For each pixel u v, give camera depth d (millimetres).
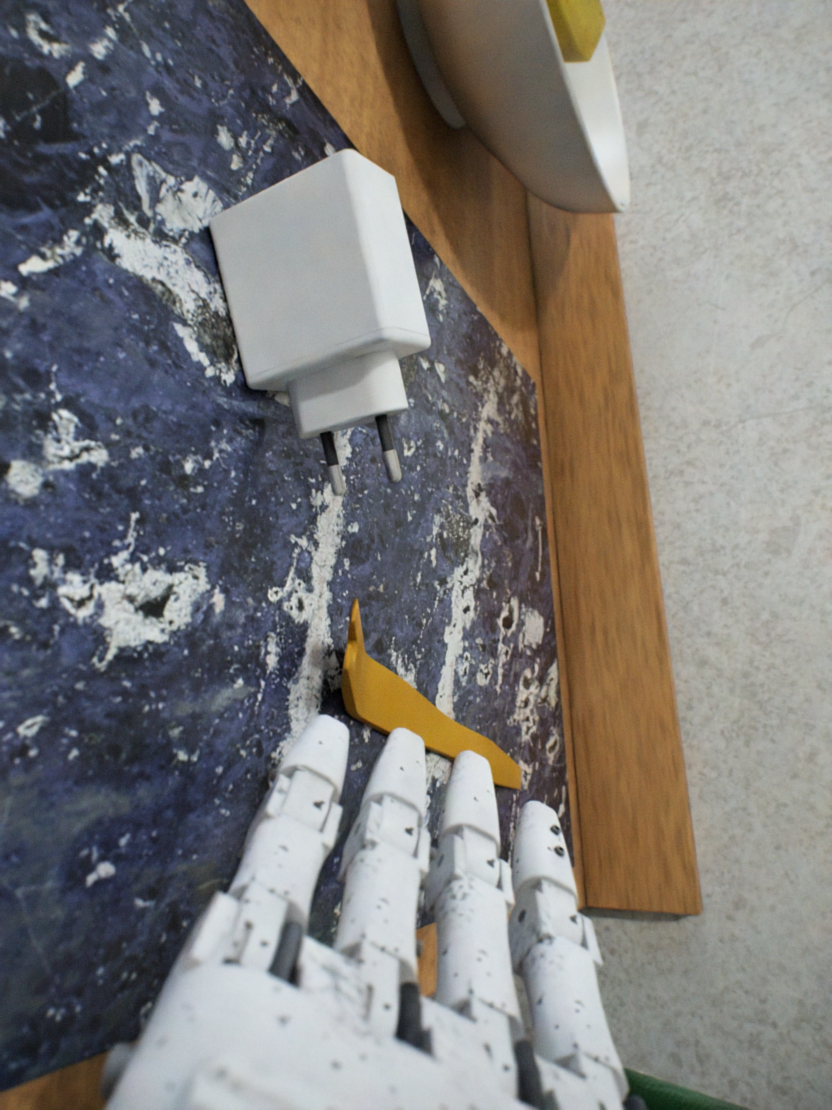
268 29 247
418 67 370
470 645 308
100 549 150
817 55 463
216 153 207
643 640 410
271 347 193
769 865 363
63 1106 125
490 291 420
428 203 355
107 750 143
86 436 151
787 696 378
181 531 171
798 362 420
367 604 239
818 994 340
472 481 342
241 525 190
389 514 263
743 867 368
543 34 286
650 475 447
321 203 180
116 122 174
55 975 126
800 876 355
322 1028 85
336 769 149
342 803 209
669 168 497
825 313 419
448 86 357
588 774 406
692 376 450
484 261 420
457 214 391
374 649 239
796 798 365
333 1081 77
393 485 270
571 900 155
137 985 140
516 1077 102
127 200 173
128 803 145
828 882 349
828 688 370
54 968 126
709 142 486
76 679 140
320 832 133
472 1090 89
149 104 185
